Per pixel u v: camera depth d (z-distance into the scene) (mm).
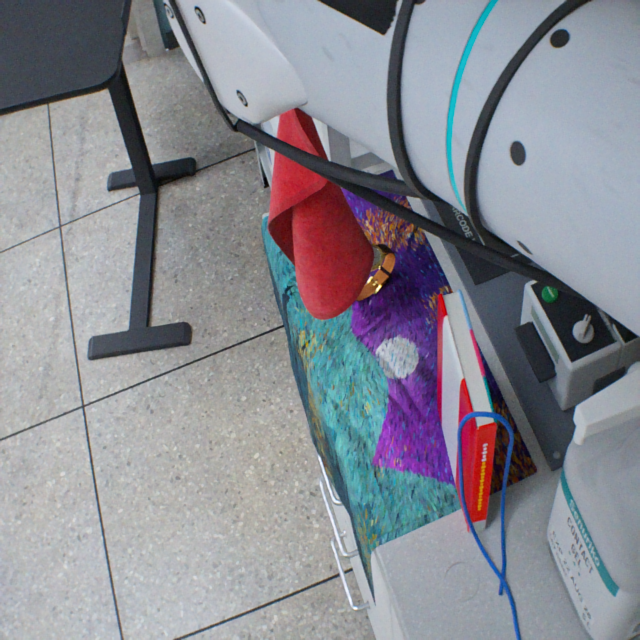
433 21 318
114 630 1914
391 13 334
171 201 2674
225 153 2766
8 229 2708
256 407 2215
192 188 2694
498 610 937
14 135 2986
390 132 342
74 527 2077
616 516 746
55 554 2039
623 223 259
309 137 864
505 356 1118
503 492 953
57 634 1919
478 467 886
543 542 975
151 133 2873
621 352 1016
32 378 2353
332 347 1166
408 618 946
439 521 1008
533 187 289
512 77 289
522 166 290
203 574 1973
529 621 924
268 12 396
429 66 319
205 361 2315
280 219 992
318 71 378
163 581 1973
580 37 275
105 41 1716
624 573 750
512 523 994
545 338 1047
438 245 1245
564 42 279
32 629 1931
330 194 922
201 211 2632
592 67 268
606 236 267
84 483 2145
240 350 2321
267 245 1298
